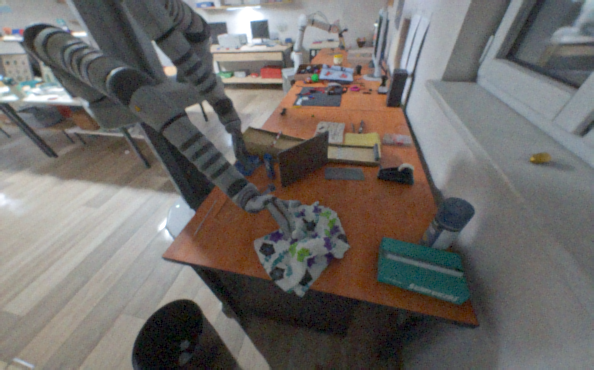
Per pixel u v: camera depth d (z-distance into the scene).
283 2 3.381
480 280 0.513
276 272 0.561
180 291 1.264
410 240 0.616
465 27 0.751
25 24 3.863
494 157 0.459
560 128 0.485
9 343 1.108
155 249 1.498
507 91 0.632
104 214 1.793
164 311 0.951
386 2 2.741
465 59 0.810
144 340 0.881
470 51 0.791
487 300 0.484
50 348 1.081
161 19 0.543
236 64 4.435
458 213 0.465
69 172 2.315
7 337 1.130
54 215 1.818
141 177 2.171
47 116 2.751
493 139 0.514
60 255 1.505
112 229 1.661
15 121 2.281
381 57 1.664
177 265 1.394
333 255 0.572
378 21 1.754
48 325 1.163
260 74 4.263
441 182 0.767
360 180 0.831
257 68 4.392
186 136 0.524
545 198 0.363
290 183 0.837
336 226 0.659
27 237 1.649
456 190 0.663
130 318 1.167
